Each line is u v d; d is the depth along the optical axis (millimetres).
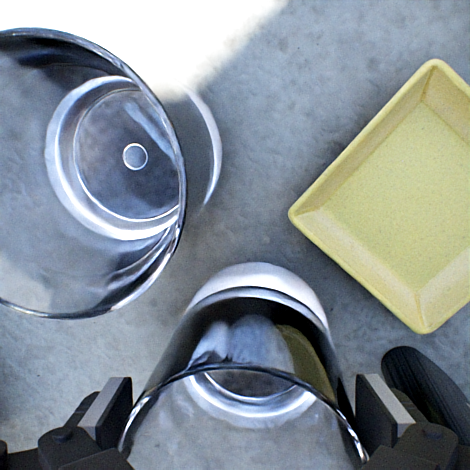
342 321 228
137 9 200
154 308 238
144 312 239
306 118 204
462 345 225
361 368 234
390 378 213
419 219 206
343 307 226
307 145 207
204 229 223
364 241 211
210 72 204
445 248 208
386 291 206
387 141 198
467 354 226
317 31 194
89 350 249
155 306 237
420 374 203
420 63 193
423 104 193
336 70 198
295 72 200
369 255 211
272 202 216
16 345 253
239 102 206
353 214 208
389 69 195
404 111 191
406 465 94
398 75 196
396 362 217
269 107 205
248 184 215
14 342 253
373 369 233
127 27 202
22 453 119
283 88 202
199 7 197
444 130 195
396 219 207
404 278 214
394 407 132
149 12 200
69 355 251
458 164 198
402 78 196
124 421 150
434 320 204
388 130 195
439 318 203
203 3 196
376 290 202
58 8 204
